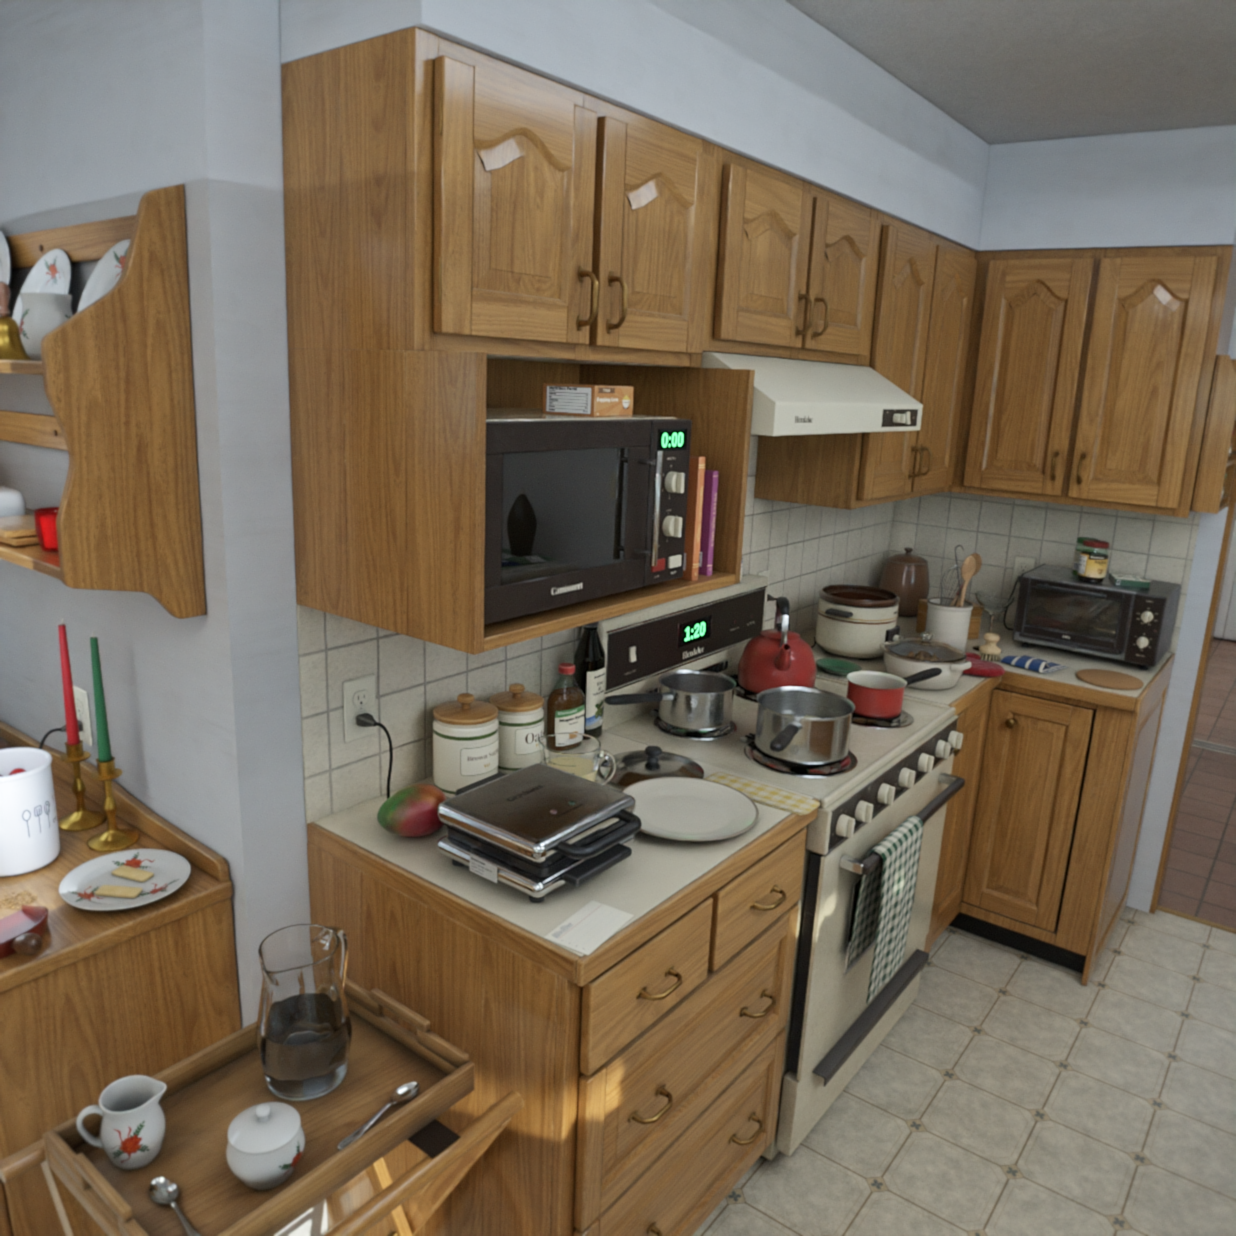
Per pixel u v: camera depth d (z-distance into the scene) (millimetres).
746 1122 1910
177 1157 1206
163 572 1468
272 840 1643
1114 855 2769
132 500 1409
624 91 1543
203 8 1296
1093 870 2763
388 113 1278
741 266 1907
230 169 1372
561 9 1402
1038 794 2828
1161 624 2792
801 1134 2111
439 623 1383
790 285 2068
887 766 2112
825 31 2005
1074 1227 1986
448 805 1537
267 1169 1138
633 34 1535
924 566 3390
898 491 2748
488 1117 1322
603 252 1561
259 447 1492
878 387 2312
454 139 1281
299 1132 1179
